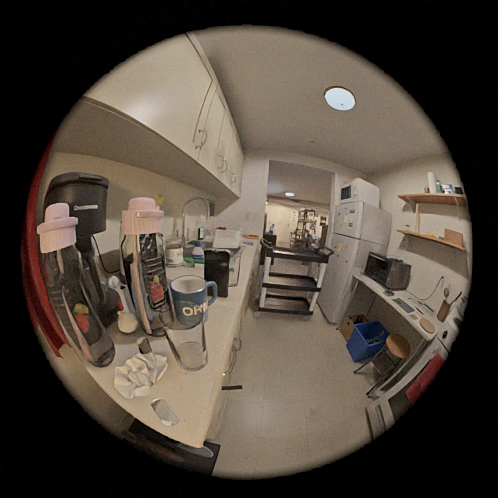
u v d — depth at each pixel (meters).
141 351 0.161
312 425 0.305
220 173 0.864
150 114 0.183
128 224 0.147
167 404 0.085
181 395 0.109
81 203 0.105
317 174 2.116
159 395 0.095
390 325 0.807
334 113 0.566
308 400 0.537
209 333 0.255
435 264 0.354
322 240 2.056
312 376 0.757
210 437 0.151
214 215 1.783
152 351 0.172
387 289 0.775
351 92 0.254
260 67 0.282
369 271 1.125
